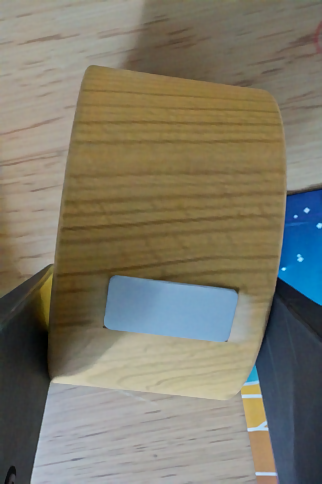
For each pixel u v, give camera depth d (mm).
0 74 190
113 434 248
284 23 185
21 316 110
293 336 106
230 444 250
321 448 94
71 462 253
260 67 190
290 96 193
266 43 187
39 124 196
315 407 95
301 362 102
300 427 105
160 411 243
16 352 107
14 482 110
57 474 256
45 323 131
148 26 185
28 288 122
